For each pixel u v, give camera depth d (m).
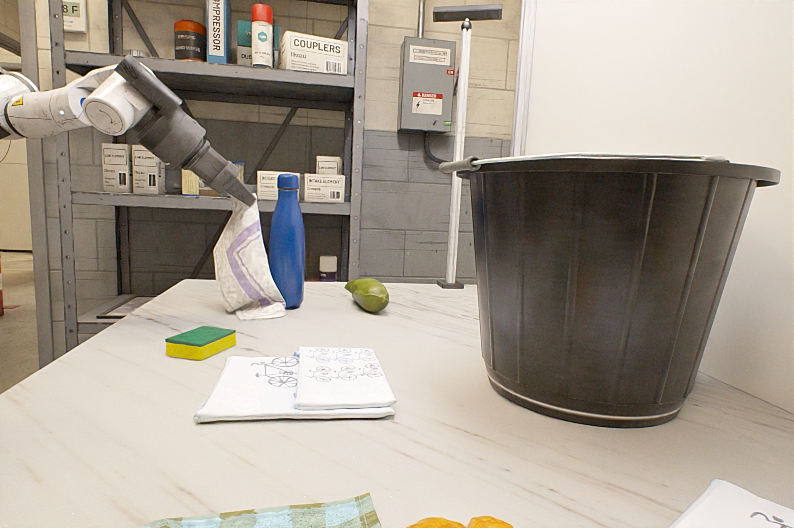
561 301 0.474
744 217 0.473
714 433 0.496
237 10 1.844
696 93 0.706
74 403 0.498
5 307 3.389
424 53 1.873
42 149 1.802
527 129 1.272
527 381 0.518
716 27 0.674
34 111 0.782
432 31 1.971
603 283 0.454
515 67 2.047
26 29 1.730
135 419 0.469
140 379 0.568
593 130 0.968
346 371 0.585
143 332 0.756
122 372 0.587
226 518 0.327
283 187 0.920
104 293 1.915
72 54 1.385
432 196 2.070
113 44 1.786
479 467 0.412
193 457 0.407
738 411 0.555
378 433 0.463
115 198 1.458
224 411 0.469
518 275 0.500
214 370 0.608
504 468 0.412
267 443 0.435
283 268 0.928
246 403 0.490
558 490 0.383
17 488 0.355
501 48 2.026
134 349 0.674
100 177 1.852
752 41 0.617
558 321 0.481
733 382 0.633
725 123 0.655
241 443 0.433
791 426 0.521
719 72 0.667
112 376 0.574
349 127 1.964
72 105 0.767
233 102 1.869
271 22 1.525
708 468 0.427
